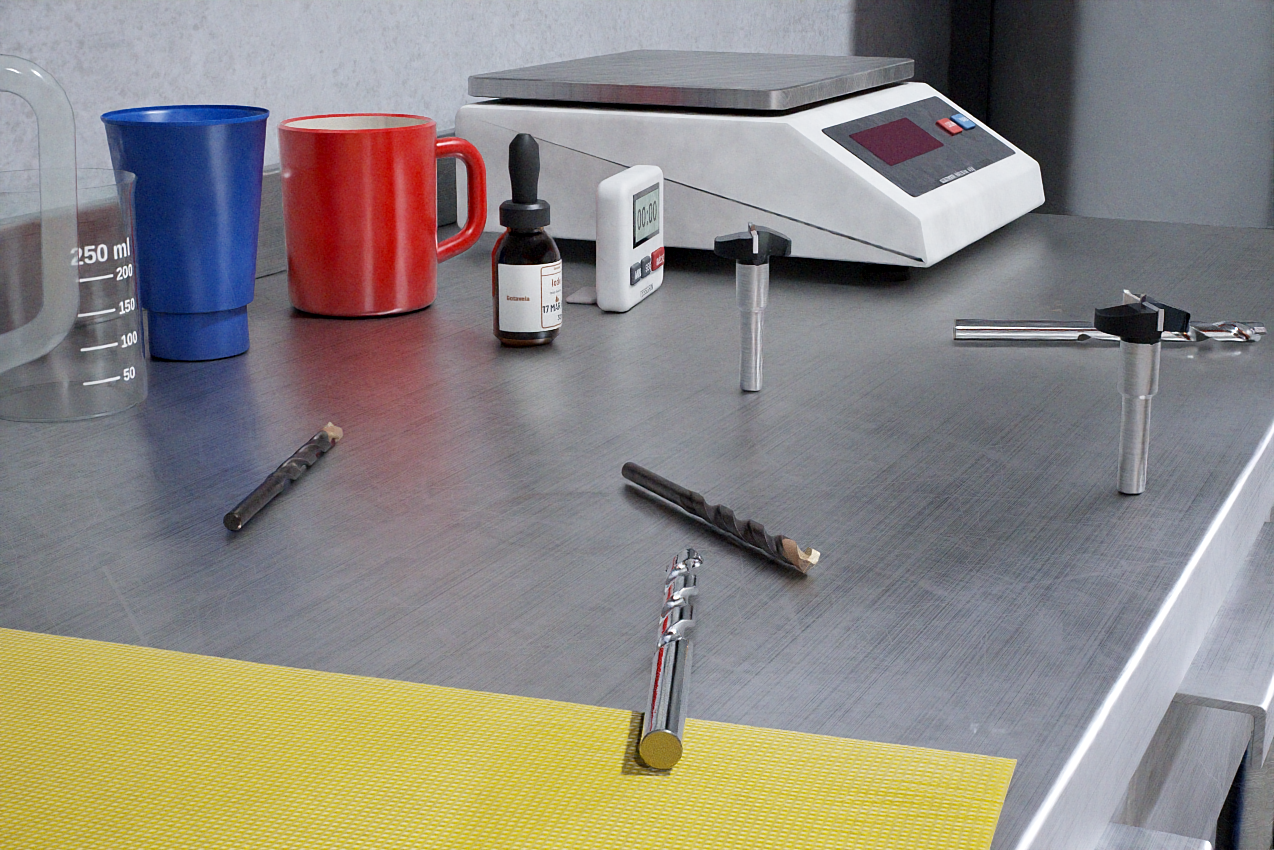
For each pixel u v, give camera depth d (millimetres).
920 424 780
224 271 879
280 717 493
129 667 525
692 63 1245
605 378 856
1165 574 604
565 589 593
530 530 649
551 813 441
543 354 902
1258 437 760
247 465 724
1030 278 1084
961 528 650
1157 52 1804
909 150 1128
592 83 1112
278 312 997
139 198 864
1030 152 2006
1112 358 892
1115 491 690
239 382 851
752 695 513
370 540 639
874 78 1203
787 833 431
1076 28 1899
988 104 2175
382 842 427
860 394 828
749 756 470
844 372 867
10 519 661
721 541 637
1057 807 456
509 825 435
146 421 787
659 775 460
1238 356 896
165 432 770
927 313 991
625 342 927
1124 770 536
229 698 505
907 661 535
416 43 1275
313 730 485
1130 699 532
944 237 1070
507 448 746
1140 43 1820
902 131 1153
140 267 880
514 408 806
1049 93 1957
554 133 1124
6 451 744
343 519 660
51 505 676
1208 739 785
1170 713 683
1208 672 685
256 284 1071
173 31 1051
